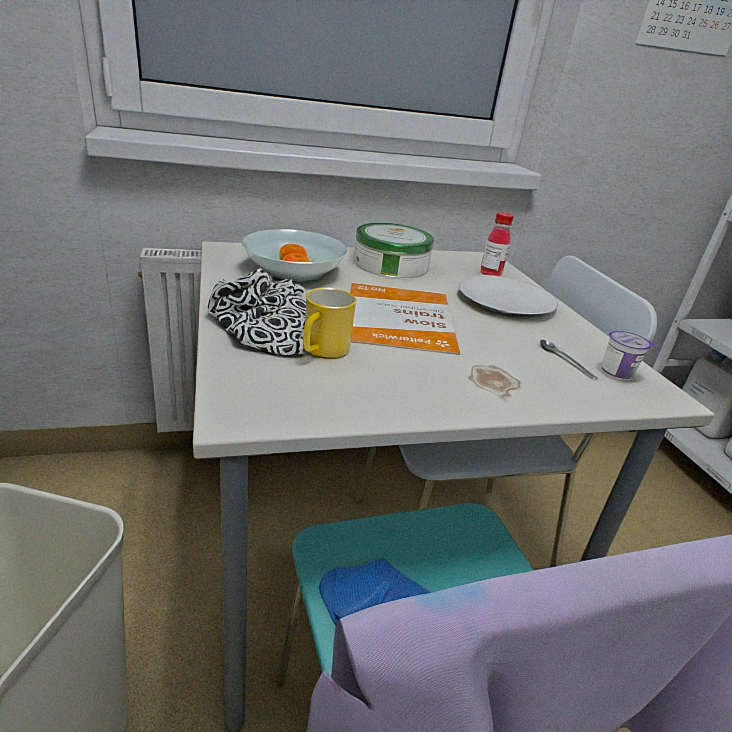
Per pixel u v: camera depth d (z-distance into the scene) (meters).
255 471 1.703
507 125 1.602
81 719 0.846
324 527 0.939
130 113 1.377
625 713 0.532
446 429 0.742
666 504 1.799
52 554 0.931
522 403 0.823
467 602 0.403
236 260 1.224
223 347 0.867
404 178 1.457
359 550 0.904
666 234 1.810
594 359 0.988
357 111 1.482
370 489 1.692
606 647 0.458
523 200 1.620
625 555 0.460
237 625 0.894
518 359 0.952
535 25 1.483
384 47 1.442
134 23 1.286
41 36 1.160
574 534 1.627
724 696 0.522
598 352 1.016
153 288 1.387
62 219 1.345
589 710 0.506
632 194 1.700
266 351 0.864
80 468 1.630
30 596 0.992
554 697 0.461
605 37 1.440
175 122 1.410
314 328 0.851
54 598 0.982
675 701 0.546
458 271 1.339
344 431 0.709
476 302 1.134
